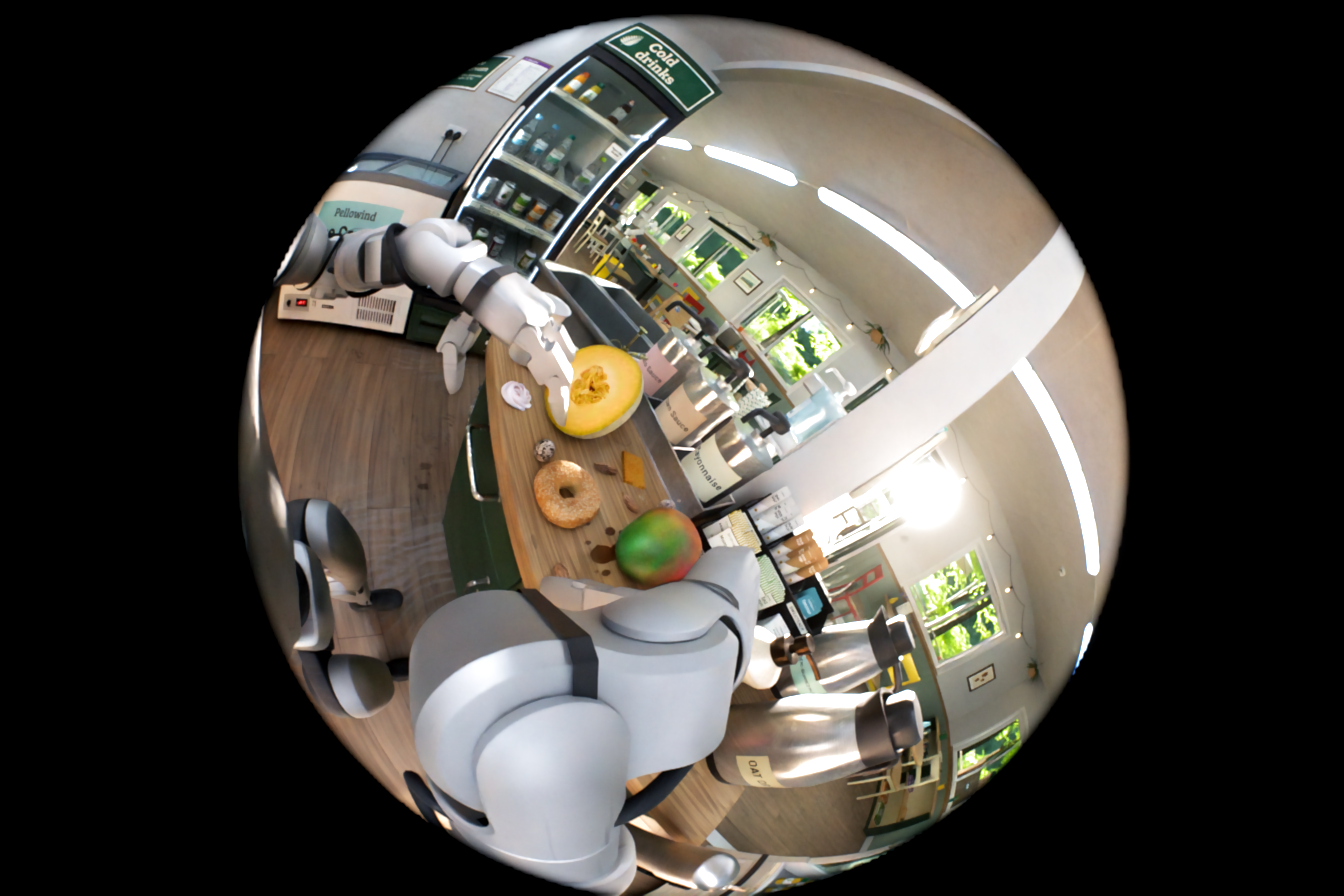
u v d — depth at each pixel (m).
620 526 0.371
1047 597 1.032
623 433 0.499
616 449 0.459
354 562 0.246
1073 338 0.342
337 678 0.091
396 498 0.724
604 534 0.343
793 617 0.395
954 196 0.543
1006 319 0.255
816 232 2.252
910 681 1.520
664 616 0.075
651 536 0.302
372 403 0.762
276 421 0.311
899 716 0.144
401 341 0.983
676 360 0.519
